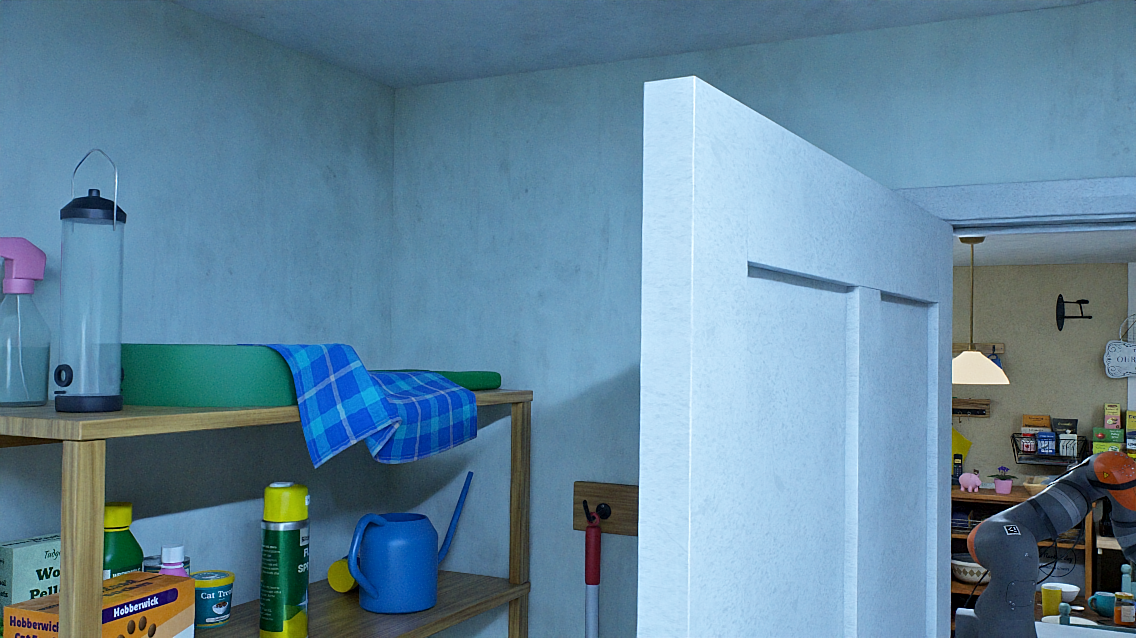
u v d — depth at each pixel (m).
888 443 1.239
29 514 1.305
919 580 1.392
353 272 1.884
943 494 1.464
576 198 1.814
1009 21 1.504
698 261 0.708
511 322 1.867
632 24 1.581
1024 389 5.806
